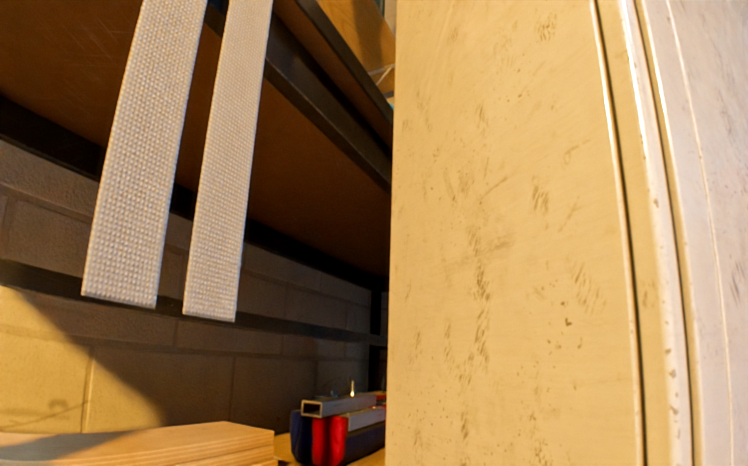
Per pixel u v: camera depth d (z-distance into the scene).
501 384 0.207
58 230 0.674
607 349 0.152
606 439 0.146
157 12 0.250
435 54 0.324
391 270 0.363
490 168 0.238
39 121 0.599
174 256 0.915
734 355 0.143
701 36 0.193
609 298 0.154
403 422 0.302
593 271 0.163
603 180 0.163
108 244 0.214
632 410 0.138
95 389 0.715
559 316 0.177
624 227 0.152
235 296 0.303
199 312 0.271
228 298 0.296
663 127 0.154
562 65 0.191
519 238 0.207
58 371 0.652
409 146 0.351
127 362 0.784
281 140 0.679
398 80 0.394
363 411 0.884
